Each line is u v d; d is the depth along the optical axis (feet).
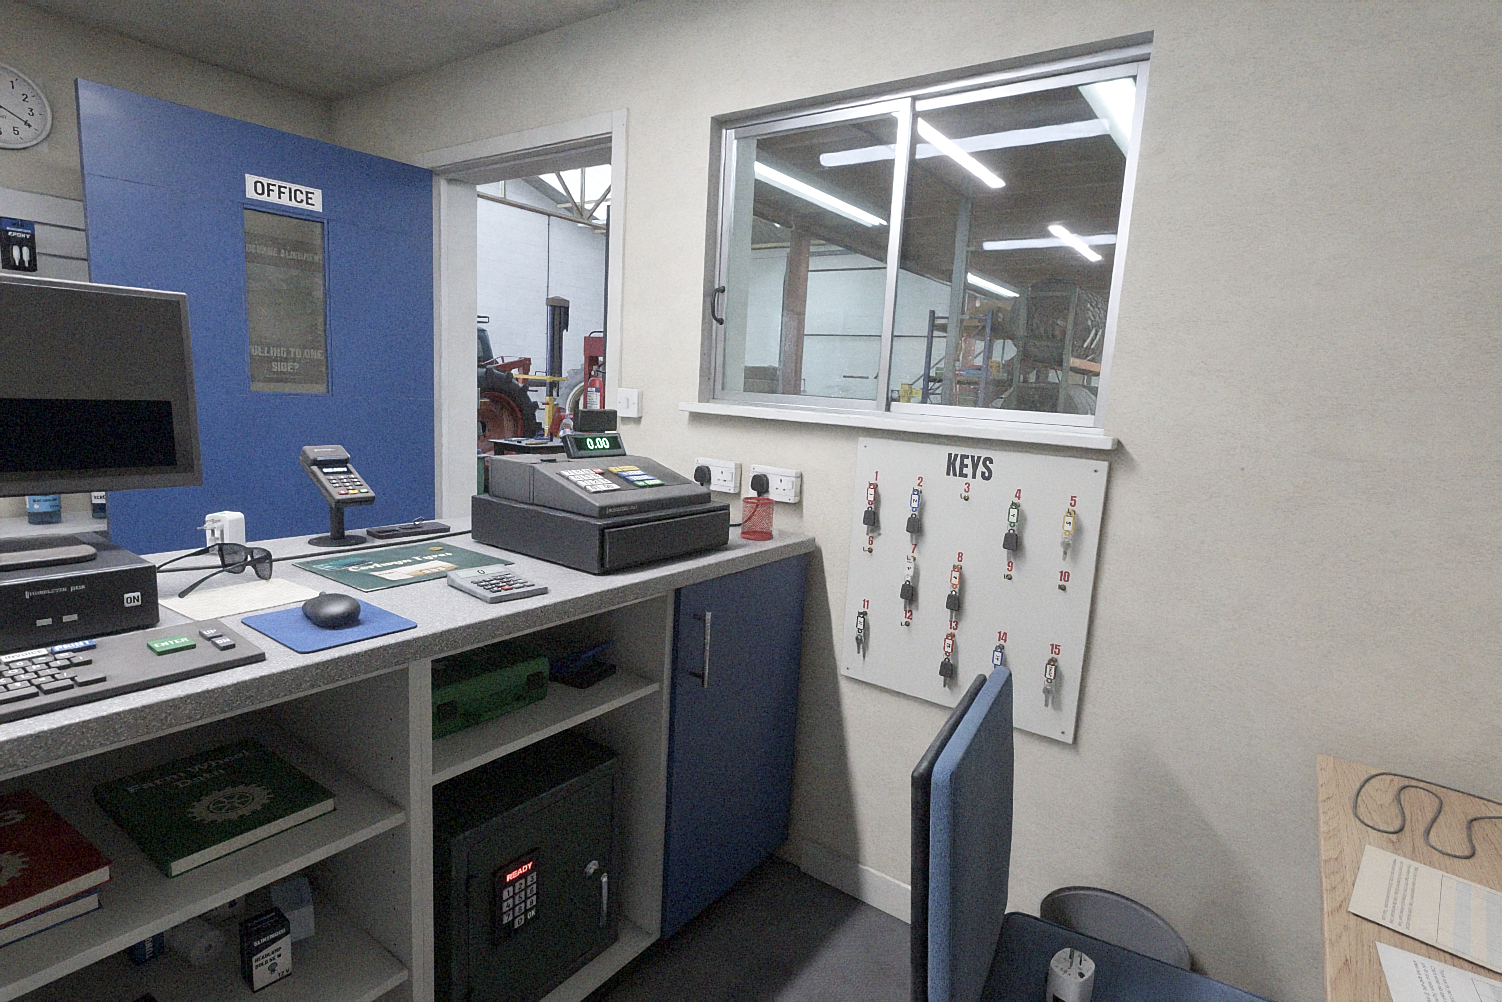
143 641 3.123
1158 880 5.212
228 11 7.880
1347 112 4.267
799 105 6.420
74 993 3.663
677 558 5.404
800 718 6.838
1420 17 4.058
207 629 3.254
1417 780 4.267
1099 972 3.838
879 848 6.482
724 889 6.128
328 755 4.248
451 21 7.805
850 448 6.292
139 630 3.427
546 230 51.019
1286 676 4.676
